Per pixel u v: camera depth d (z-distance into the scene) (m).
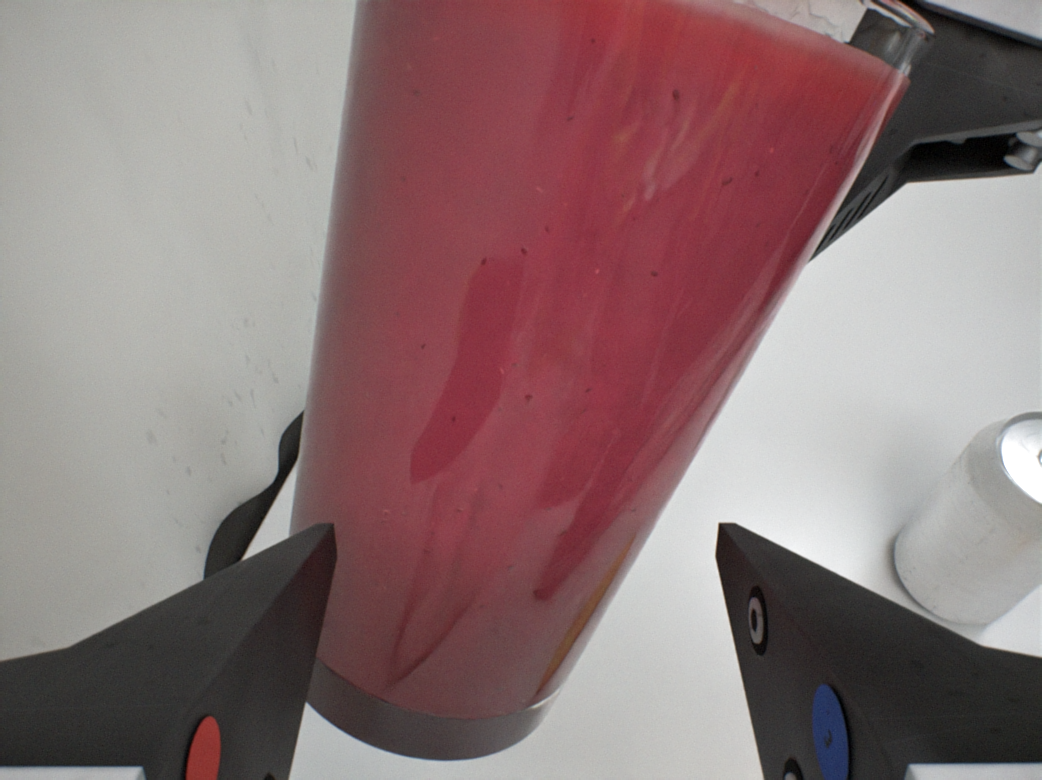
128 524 0.387
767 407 0.540
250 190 0.410
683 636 0.453
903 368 0.558
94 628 0.402
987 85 0.143
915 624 0.089
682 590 0.468
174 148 0.362
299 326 0.494
